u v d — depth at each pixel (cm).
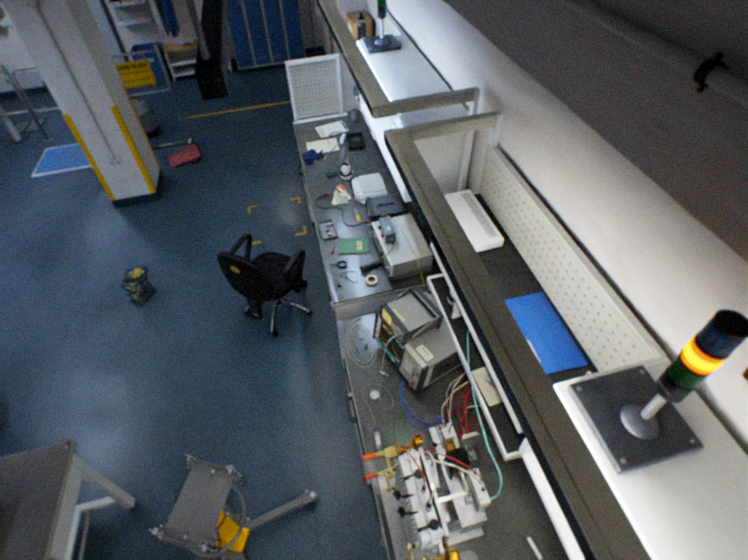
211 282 404.5
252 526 256.7
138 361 349.4
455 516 186.4
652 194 116.4
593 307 140.9
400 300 227.6
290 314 375.0
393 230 276.3
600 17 97.3
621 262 132.6
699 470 98.3
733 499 94.1
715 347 77.8
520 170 181.0
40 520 194.3
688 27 83.1
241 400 322.4
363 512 268.2
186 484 211.7
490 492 194.2
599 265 142.9
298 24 689.3
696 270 107.5
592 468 85.7
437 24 239.2
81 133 424.5
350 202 339.1
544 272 166.4
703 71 75.8
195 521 200.5
